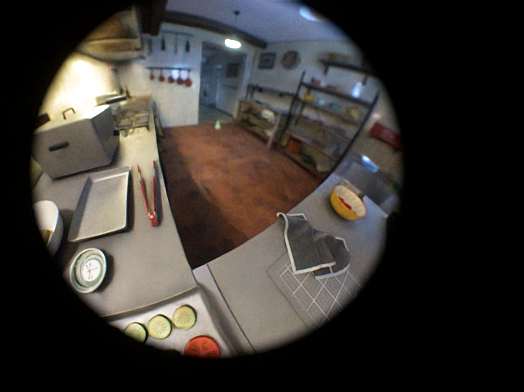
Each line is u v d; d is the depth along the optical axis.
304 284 0.188
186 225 1.149
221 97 4.950
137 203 0.317
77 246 0.181
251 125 3.284
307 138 2.042
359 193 0.400
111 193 0.323
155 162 0.478
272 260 0.238
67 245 0.172
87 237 0.188
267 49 2.397
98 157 0.368
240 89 3.528
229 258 0.239
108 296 0.133
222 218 1.263
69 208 0.245
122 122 0.963
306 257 0.226
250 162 2.196
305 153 2.469
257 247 0.263
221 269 0.219
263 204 1.469
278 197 1.580
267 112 2.449
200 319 0.140
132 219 0.277
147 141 0.614
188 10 1.268
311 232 0.253
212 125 3.586
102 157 0.377
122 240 0.229
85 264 0.156
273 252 0.254
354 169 0.833
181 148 2.311
